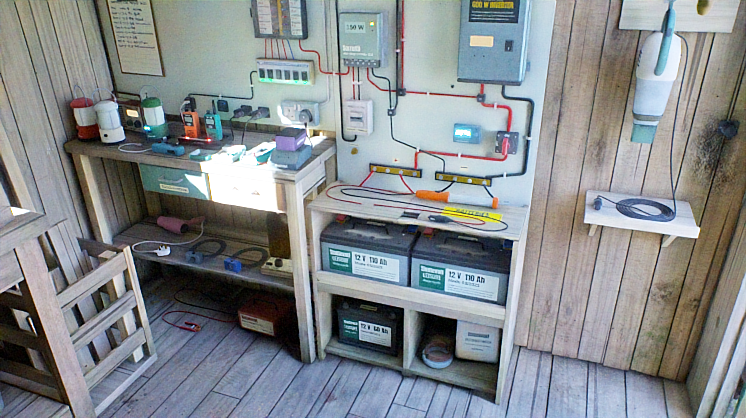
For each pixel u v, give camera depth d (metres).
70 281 2.063
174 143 2.052
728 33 1.590
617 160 1.854
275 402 2.085
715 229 1.837
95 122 2.222
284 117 2.135
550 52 1.784
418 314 2.185
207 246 2.425
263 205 1.970
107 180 2.485
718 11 1.565
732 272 1.771
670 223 1.694
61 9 2.146
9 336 1.943
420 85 1.919
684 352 2.067
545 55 1.732
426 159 2.033
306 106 2.080
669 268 1.949
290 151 1.923
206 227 2.586
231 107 2.244
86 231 2.417
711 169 1.761
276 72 2.058
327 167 2.217
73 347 1.735
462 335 2.141
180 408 2.067
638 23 1.648
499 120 1.873
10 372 2.056
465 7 1.682
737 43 1.593
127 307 2.105
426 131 1.985
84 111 2.170
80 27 2.238
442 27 1.808
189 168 2.019
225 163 1.976
